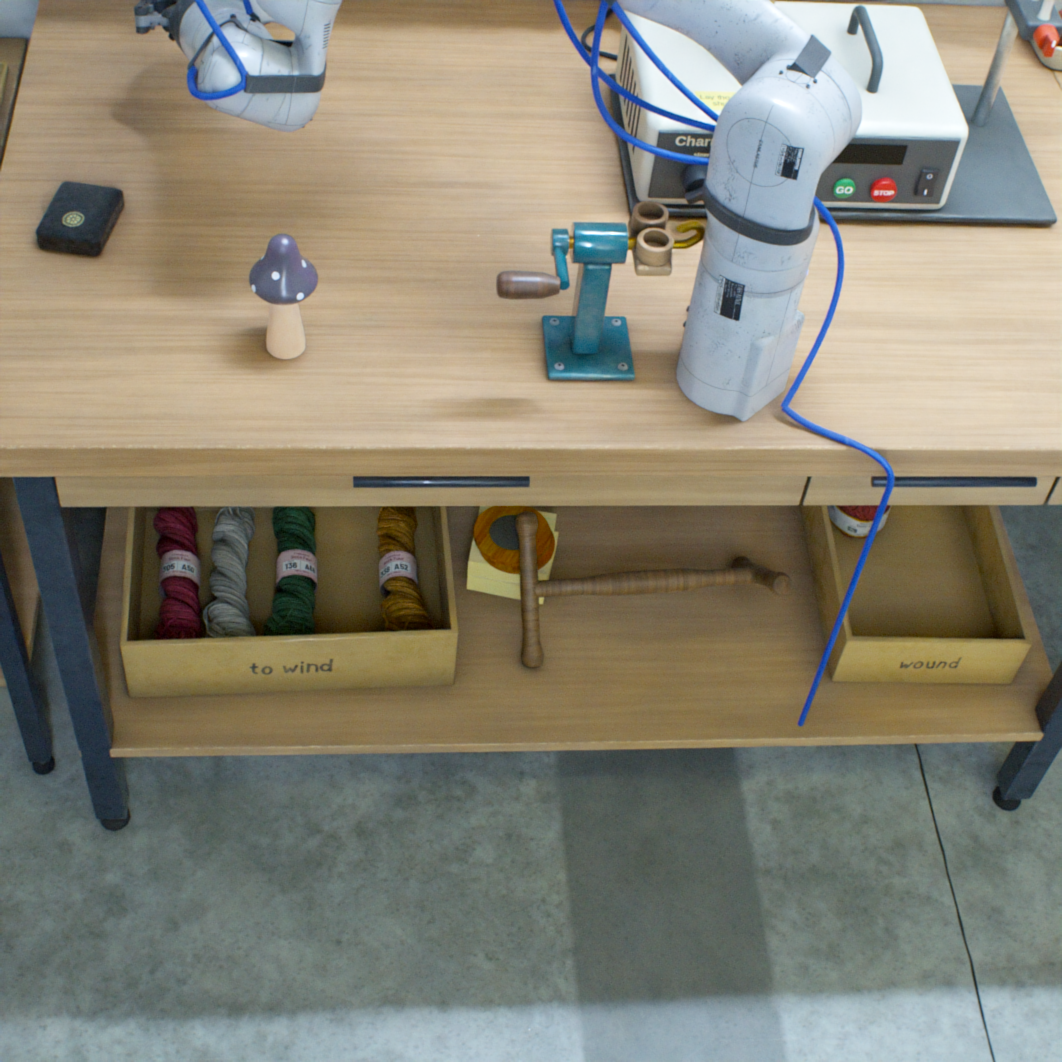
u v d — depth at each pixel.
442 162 1.683
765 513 2.290
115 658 2.054
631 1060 1.976
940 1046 2.016
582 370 1.494
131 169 1.639
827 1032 2.018
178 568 2.072
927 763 2.281
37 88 1.713
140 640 2.064
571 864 2.140
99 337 1.485
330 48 1.796
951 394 1.523
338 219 1.614
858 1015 2.035
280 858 2.113
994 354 1.562
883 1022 2.031
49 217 1.551
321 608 2.118
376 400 1.461
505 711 2.048
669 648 2.130
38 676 2.260
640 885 2.128
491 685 2.072
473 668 2.086
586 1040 1.988
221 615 2.036
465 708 2.047
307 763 2.206
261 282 1.415
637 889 2.124
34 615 2.063
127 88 1.723
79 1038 1.940
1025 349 1.570
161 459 1.419
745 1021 2.019
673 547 2.238
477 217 1.631
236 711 2.018
